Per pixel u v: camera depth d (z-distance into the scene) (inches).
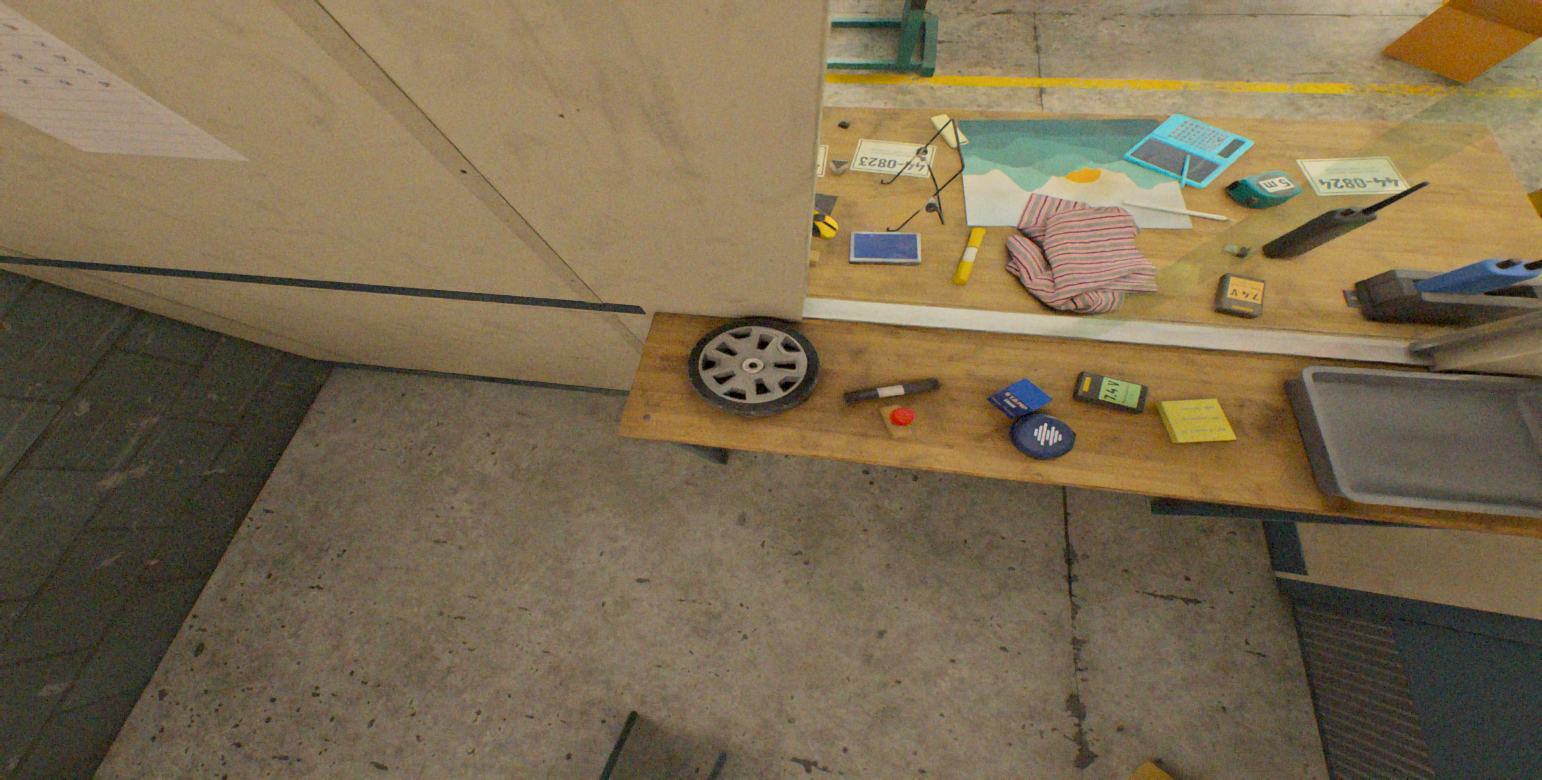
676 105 15.02
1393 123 35.63
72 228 31.26
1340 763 46.12
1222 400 28.16
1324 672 48.62
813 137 15.67
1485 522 24.69
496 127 16.99
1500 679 37.06
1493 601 37.65
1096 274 30.78
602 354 47.29
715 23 12.22
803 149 16.24
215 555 62.72
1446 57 81.44
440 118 16.88
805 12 11.66
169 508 57.27
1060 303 30.19
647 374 31.41
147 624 56.96
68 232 32.06
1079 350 30.04
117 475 52.40
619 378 57.86
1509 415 26.59
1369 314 29.42
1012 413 27.83
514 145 17.83
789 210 19.80
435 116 16.81
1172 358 29.41
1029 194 35.12
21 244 35.62
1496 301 26.51
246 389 63.21
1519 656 36.31
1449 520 24.84
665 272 27.07
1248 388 28.34
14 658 47.24
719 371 29.34
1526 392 26.55
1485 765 37.11
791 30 12.16
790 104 14.45
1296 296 30.52
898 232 34.67
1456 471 25.62
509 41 13.46
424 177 20.62
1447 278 26.74
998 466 27.50
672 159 17.55
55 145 21.63
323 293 38.59
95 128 19.91
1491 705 37.30
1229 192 33.92
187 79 16.48
